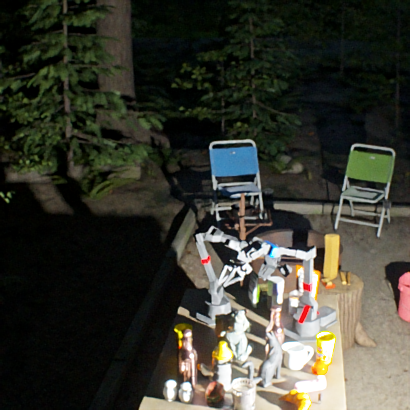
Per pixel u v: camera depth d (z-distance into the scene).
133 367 4.304
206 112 9.163
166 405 2.363
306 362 2.592
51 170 7.705
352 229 6.762
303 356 2.557
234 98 9.475
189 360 2.408
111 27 9.221
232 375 2.558
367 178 6.684
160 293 5.267
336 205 7.218
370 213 6.933
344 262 5.933
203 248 2.967
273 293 3.050
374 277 5.586
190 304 3.182
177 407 2.350
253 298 3.113
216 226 6.952
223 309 2.992
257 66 8.909
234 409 2.318
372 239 6.467
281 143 9.376
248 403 2.289
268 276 2.972
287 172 8.684
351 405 3.780
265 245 2.470
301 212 7.291
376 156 6.671
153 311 5.014
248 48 9.535
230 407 2.342
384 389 3.918
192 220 6.827
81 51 7.343
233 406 2.348
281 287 3.049
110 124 7.685
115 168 8.414
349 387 3.975
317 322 2.823
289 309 3.034
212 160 6.874
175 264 5.908
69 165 8.163
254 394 2.302
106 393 3.821
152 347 4.563
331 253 4.444
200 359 2.684
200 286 5.535
